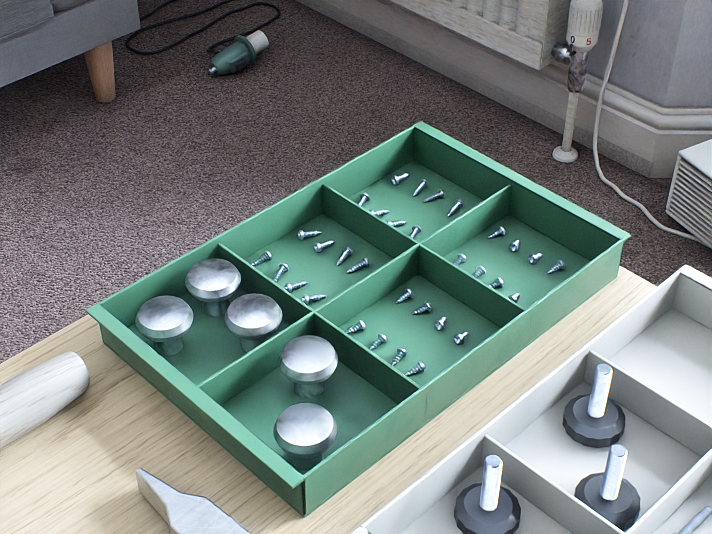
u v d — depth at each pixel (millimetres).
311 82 2018
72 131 1902
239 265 624
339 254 658
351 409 566
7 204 1750
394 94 1987
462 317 617
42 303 1577
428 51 2037
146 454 547
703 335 605
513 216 683
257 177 1801
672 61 1682
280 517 519
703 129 1740
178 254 1657
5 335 1529
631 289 637
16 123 1922
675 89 1712
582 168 1816
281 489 522
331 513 520
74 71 2050
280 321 585
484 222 670
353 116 1934
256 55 2091
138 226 1707
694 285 602
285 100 1973
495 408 569
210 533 492
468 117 1930
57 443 553
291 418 527
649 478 532
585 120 1838
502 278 641
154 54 2095
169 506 503
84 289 1599
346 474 527
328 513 520
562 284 598
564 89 1840
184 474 538
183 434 557
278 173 1809
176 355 596
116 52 2101
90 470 540
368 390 576
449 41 1985
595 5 1652
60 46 1795
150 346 601
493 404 571
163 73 2044
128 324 611
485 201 660
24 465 542
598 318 619
